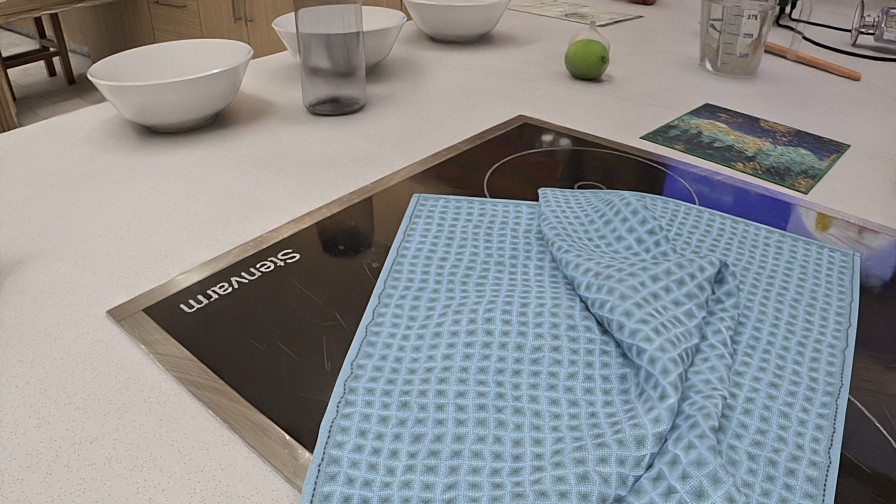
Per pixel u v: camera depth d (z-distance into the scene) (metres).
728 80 0.744
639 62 0.799
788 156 0.538
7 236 0.415
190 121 0.567
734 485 0.221
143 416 0.277
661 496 0.229
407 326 0.326
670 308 0.301
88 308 0.346
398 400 0.280
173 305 0.344
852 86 0.749
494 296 0.340
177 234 0.417
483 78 0.721
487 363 0.296
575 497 0.223
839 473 0.244
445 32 0.837
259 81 0.717
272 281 0.365
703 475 0.223
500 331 0.313
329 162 0.517
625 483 0.232
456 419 0.268
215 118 0.608
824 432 0.260
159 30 3.479
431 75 0.730
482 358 0.299
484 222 0.420
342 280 0.367
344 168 0.506
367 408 0.276
